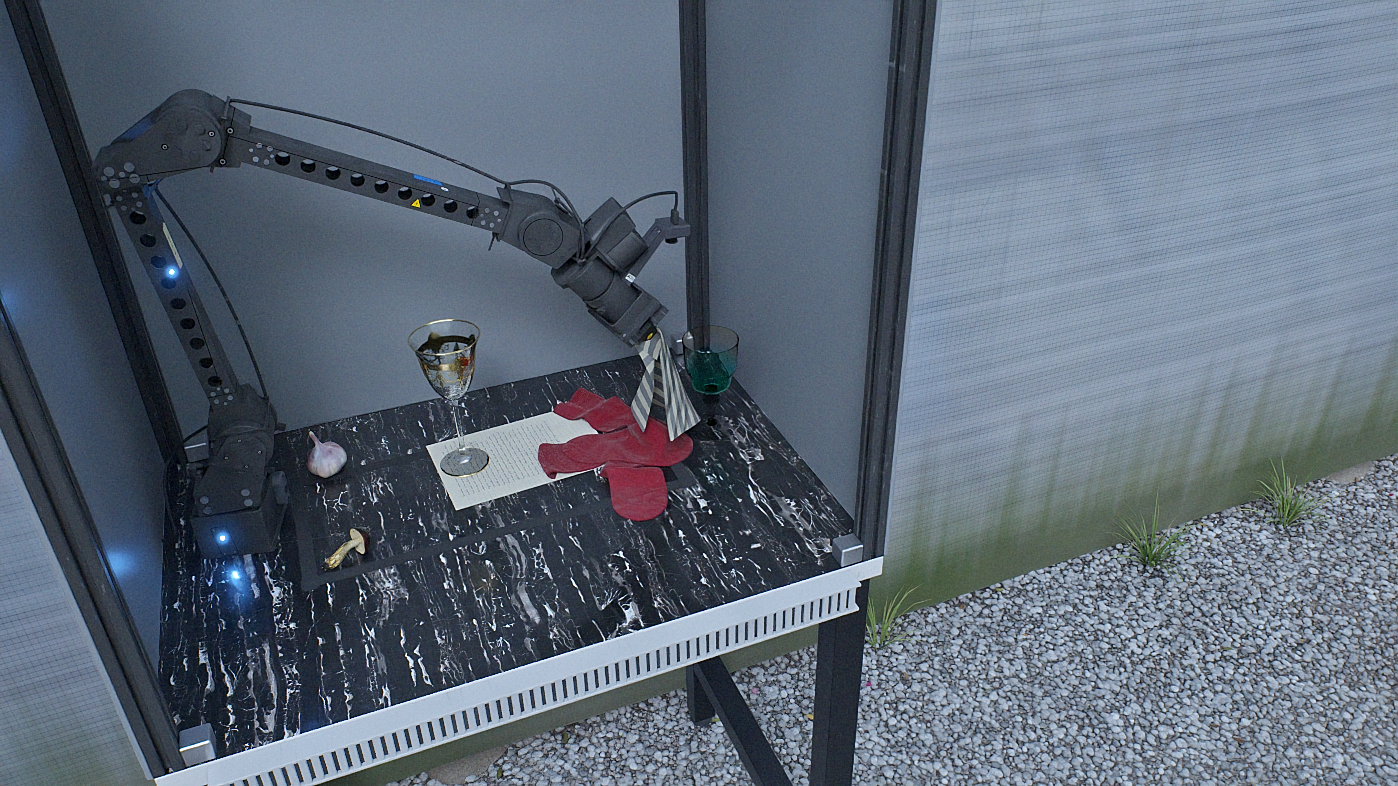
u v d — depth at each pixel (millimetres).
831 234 1287
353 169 1189
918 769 2123
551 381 1710
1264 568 2605
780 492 1454
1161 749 2160
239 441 1284
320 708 1145
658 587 1297
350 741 1111
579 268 1325
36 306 1035
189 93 1126
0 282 936
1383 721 2211
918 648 2403
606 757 2166
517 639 1227
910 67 1009
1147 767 2124
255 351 1522
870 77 1126
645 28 1513
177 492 1476
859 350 1283
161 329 1456
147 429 1452
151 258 1199
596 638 1227
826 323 1352
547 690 1183
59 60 1258
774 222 1436
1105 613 2490
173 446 1519
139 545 1245
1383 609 2486
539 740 2199
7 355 823
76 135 1276
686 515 1415
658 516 1414
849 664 1437
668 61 1550
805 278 1382
